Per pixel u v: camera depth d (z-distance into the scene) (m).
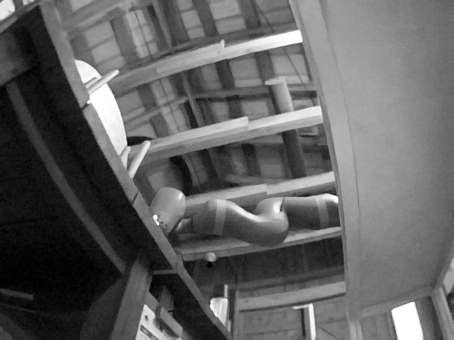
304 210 1.078
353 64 0.451
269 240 1.037
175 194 1.111
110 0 1.683
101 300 0.416
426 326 2.020
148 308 0.523
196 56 1.891
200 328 0.762
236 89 3.141
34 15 0.298
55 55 0.332
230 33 2.730
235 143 3.537
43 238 0.548
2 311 0.763
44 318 0.939
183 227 1.148
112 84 2.043
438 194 0.584
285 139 2.366
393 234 0.664
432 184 0.569
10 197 0.491
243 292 3.405
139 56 3.203
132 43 3.074
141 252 0.507
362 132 0.520
